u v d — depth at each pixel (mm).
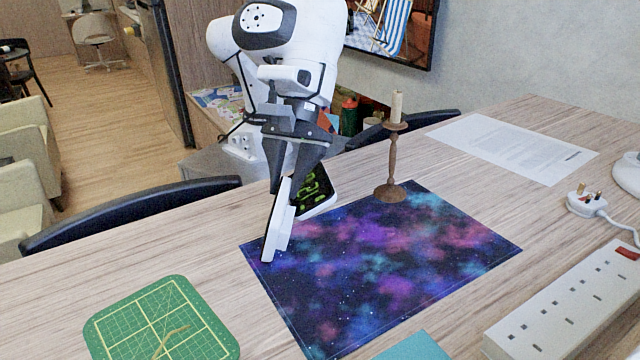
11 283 521
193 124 3058
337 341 425
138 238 597
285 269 525
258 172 1034
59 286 514
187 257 556
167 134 3568
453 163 770
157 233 607
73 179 2894
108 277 526
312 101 564
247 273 524
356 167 769
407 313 454
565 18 976
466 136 876
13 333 450
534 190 676
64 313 474
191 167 1072
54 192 2405
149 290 500
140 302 483
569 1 957
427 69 1350
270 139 594
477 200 655
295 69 505
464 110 1342
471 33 1227
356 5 1581
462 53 1279
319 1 558
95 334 443
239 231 604
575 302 424
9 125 2618
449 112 1116
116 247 580
